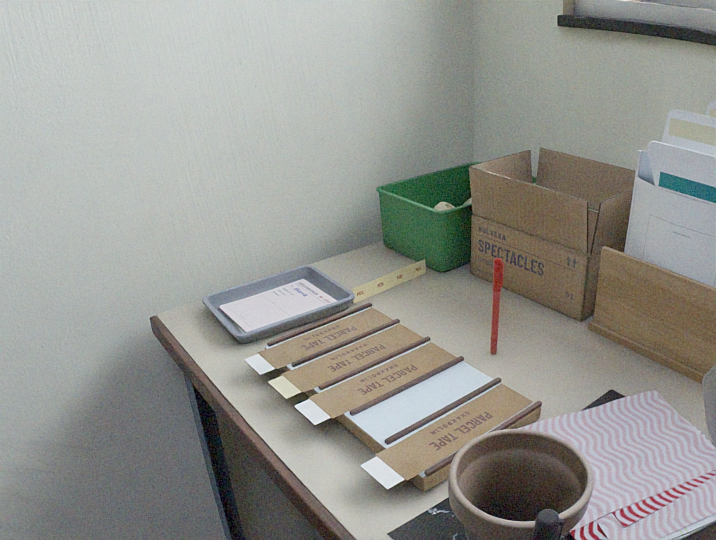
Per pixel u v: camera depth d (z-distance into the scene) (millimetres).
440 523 541
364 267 1058
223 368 798
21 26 730
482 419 639
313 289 973
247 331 864
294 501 604
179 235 968
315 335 815
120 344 963
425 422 637
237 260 1043
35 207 821
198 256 999
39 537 965
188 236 978
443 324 872
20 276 836
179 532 1147
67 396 932
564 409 680
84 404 954
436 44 1142
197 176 955
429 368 732
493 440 507
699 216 664
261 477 1226
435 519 546
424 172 1223
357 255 1105
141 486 1064
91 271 900
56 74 781
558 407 685
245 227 1033
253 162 1004
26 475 922
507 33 1115
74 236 869
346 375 722
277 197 1051
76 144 830
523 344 811
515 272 929
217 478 1080
